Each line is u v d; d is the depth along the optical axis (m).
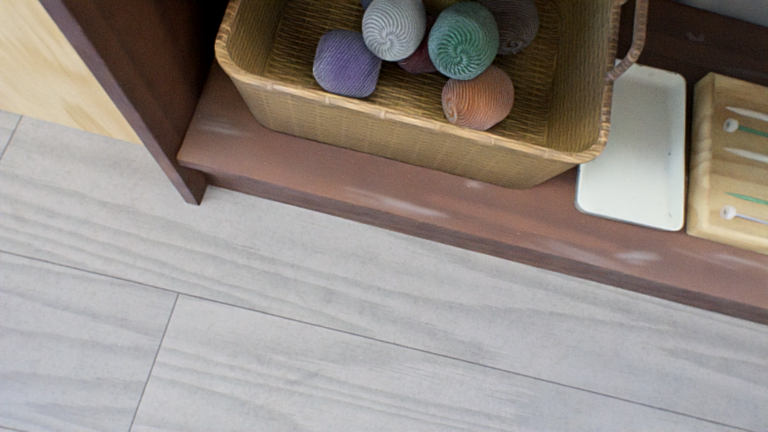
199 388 0.629
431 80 0.621
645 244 0.605
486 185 0.600
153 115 0.485
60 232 0.659
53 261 0.649
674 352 0.717
